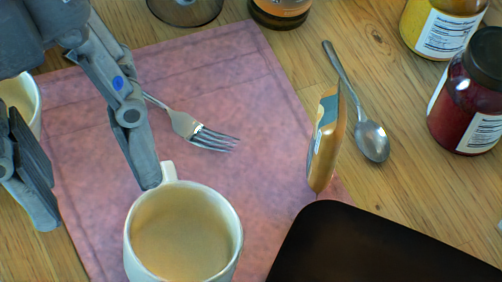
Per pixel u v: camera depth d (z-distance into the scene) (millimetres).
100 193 857
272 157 901
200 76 937
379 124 941
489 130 896
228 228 813
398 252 854
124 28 956
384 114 948
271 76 948
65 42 468
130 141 514
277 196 881
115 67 493
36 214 529
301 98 943
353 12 1009
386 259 849
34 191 519
